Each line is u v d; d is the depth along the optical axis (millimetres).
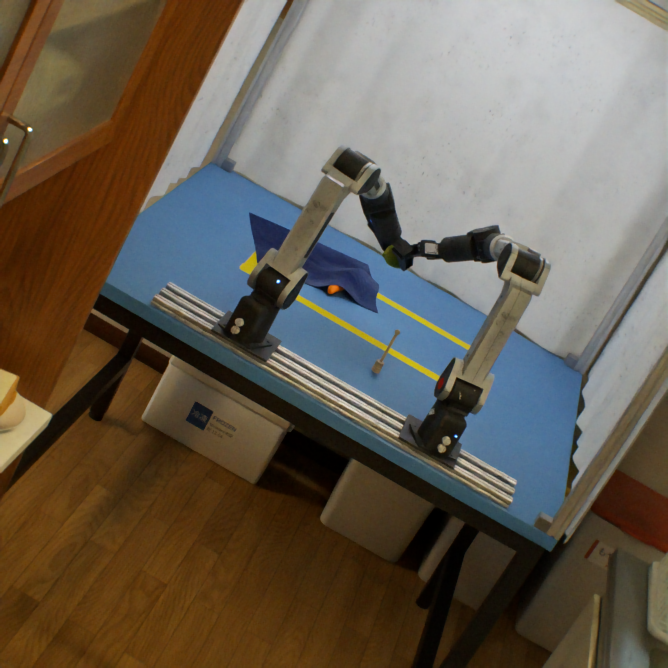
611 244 3938
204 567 3956
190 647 3624
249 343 3096
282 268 3066
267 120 4030
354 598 4184
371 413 3128
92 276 2321
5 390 2288
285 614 3949
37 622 3418
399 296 3857
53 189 2289
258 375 3089
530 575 4656
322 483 4675
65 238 2310
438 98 3926
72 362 4560
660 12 2711
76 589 3600
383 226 3357
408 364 3496
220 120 3910
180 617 3711
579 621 3254
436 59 3882
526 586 4622
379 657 3985
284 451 4735
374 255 4036
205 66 2184
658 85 3804
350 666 3884
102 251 2305
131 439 4341
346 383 3185
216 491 4323
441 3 3841
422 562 4485
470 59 3880
